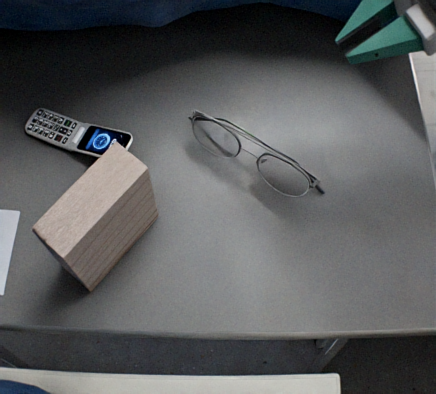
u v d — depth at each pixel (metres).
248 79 0.534
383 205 0.476
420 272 0.449
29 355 1.126
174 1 0.462
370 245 0.460
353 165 0.493
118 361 1.124
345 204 0.477
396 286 0.444
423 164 0.494
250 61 0.544
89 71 0.539
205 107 0.520
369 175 0.489
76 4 0.411
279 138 0.505
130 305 0.438
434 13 0.312
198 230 0.466
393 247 0.459
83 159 0.496
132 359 1.126
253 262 0.454
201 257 0.456
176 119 0.514
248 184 0.485
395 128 0.511
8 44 0.557
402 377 1.106
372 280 0.447
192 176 0.488
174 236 0.464
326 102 0.523
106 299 0.440
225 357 1.129
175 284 0.446
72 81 0.534
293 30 0.562
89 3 0.416
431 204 0.477
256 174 0.489
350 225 0.468
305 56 0.547
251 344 1.141
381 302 0.439
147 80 0.533
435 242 0.461
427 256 0.456
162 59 0.545
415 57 0.710
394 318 0.433
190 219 0.471
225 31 0.561
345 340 0.653
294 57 0.546
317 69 0.540
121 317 0.434
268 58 0.546
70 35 0.560
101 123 0.512
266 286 0.445
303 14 0.573
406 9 0.316
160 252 0.458
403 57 0.549
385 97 0.526
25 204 0.476
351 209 0.475
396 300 0.439
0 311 0.434
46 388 0.436
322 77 0.536
